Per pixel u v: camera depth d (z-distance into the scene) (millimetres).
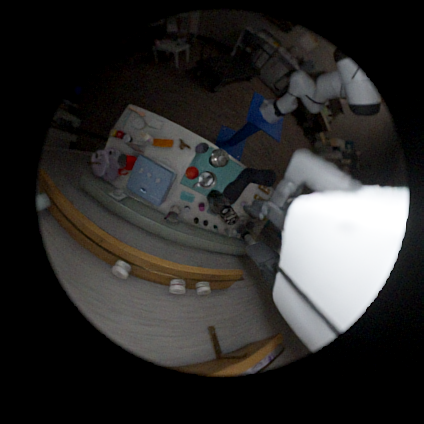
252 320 138
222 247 511
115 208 282
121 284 95
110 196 269
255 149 1391
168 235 396
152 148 391
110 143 282
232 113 1146
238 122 1208
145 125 342
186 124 1012
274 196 64
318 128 1317
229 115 1142
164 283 179
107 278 77
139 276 150
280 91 1167
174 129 404
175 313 110
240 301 223
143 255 155
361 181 1234
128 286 106
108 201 262
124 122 279
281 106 349
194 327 88
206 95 960
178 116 947
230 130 1194
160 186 362
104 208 249
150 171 334
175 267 182
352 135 768
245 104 1158
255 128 676
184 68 680
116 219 270
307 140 1830
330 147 1463
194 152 468
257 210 83
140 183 328
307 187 2188
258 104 466
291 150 1664
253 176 436
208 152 489
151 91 683
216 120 1112
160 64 505
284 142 1557
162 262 174
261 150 1428
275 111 403
